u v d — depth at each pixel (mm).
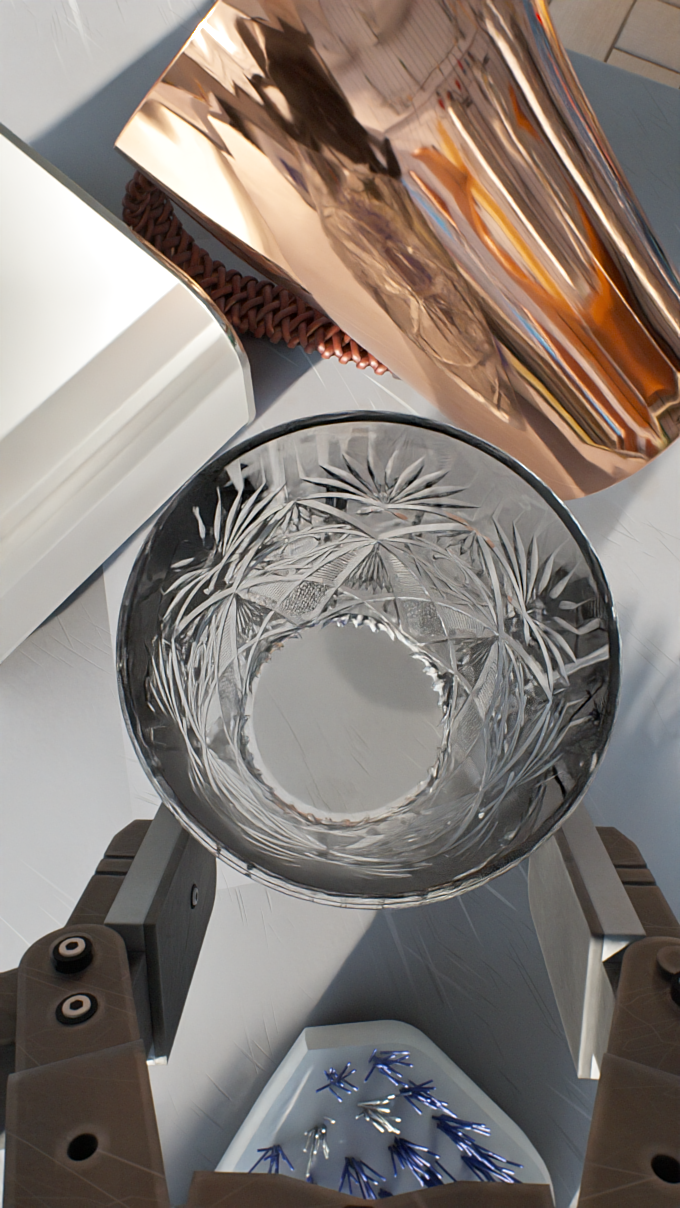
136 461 187
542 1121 194
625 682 222
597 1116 69
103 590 225
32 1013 87
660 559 232
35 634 221
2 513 171
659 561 231
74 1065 75
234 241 167
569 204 158
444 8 133
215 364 188
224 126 140
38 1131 68
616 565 231
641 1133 68
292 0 127
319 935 203
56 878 205
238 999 199
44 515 176
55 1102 71
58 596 202
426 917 205
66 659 220
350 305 171
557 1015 200
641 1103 70
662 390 182
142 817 210
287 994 200
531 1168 174
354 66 133
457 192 149
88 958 94
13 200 186
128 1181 64
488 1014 200
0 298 179
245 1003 199
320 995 200
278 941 203
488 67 140
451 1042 198
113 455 181
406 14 131
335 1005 199
